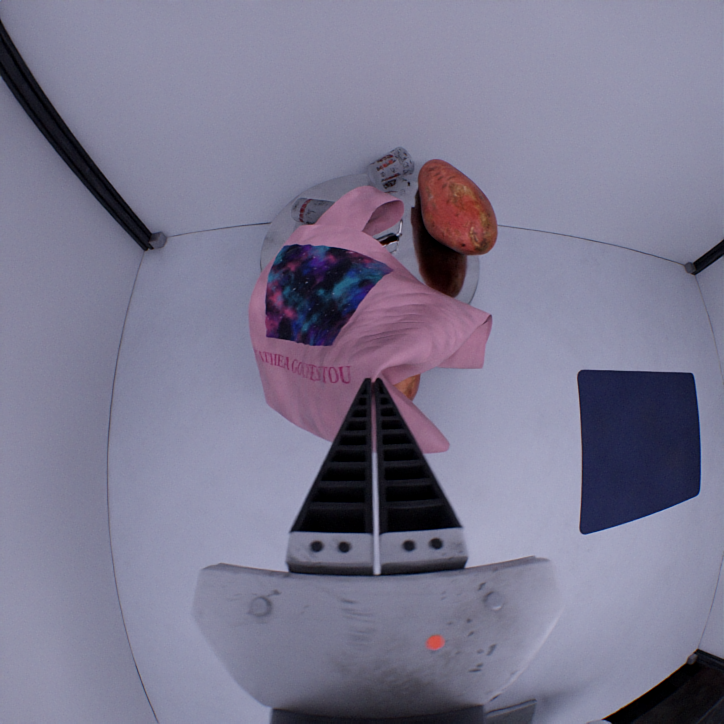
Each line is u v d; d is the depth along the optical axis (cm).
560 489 45.9
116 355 52.4
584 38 18.1
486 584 7.6
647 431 47.8
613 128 30.5
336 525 11.9
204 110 32.7
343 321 27.9
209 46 22.8
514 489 46.3
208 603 7.2
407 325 24.0
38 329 31.6
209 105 32.0
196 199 50.9
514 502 45.7
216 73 27.1
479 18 20.2
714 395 49.4
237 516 45.3
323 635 6.6
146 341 53.6
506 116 34.6
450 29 22.5
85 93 22.0
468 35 22.9
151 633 37.2
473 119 36.2
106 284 48.1
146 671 33.6
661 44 12.3
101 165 36.4
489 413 49.9
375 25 22.8
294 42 24.7
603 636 35.6
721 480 42.8
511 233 60.0
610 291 56.7
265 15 20.2
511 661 5.3
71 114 24.0
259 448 48.5
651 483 44.7
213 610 7.0
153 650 35.9
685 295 57.4
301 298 33.9
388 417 16.9
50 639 18.0
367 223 35.0
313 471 47.6
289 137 40.2
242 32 22.0
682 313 55.8
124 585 40.0
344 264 31.3
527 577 7.6
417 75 29.9
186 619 39.1
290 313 35.0
